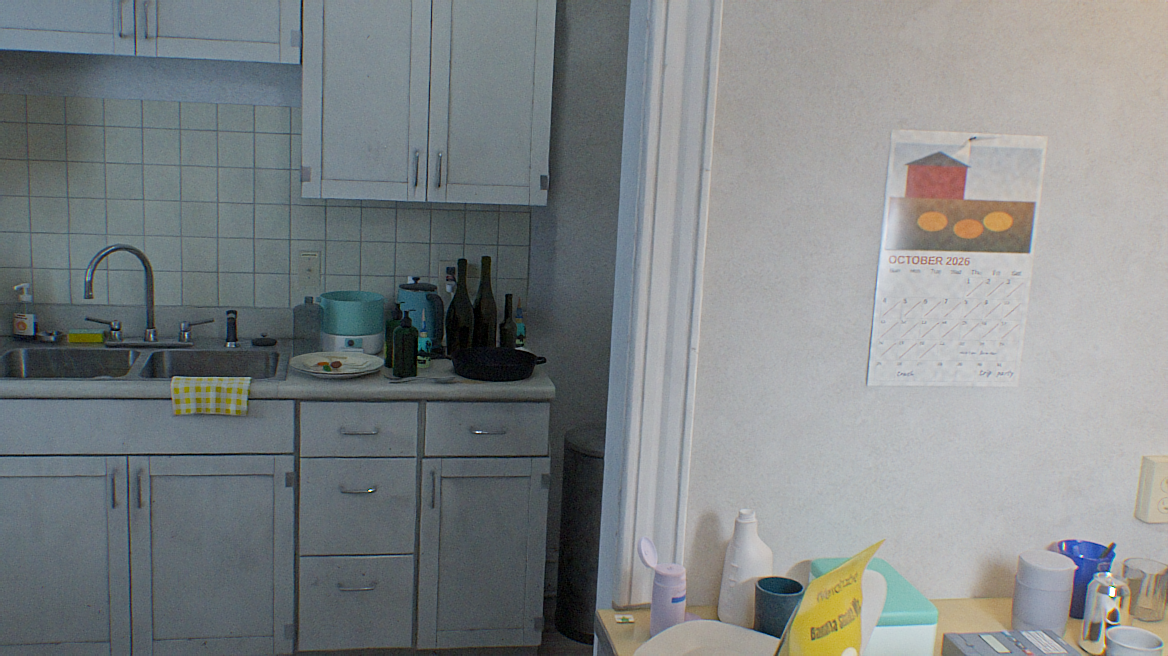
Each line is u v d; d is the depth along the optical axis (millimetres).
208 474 3544
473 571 3755
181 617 3619
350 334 3877
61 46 3498
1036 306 2191
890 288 2129
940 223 2123
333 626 3704
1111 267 2203
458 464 3673
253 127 3967
